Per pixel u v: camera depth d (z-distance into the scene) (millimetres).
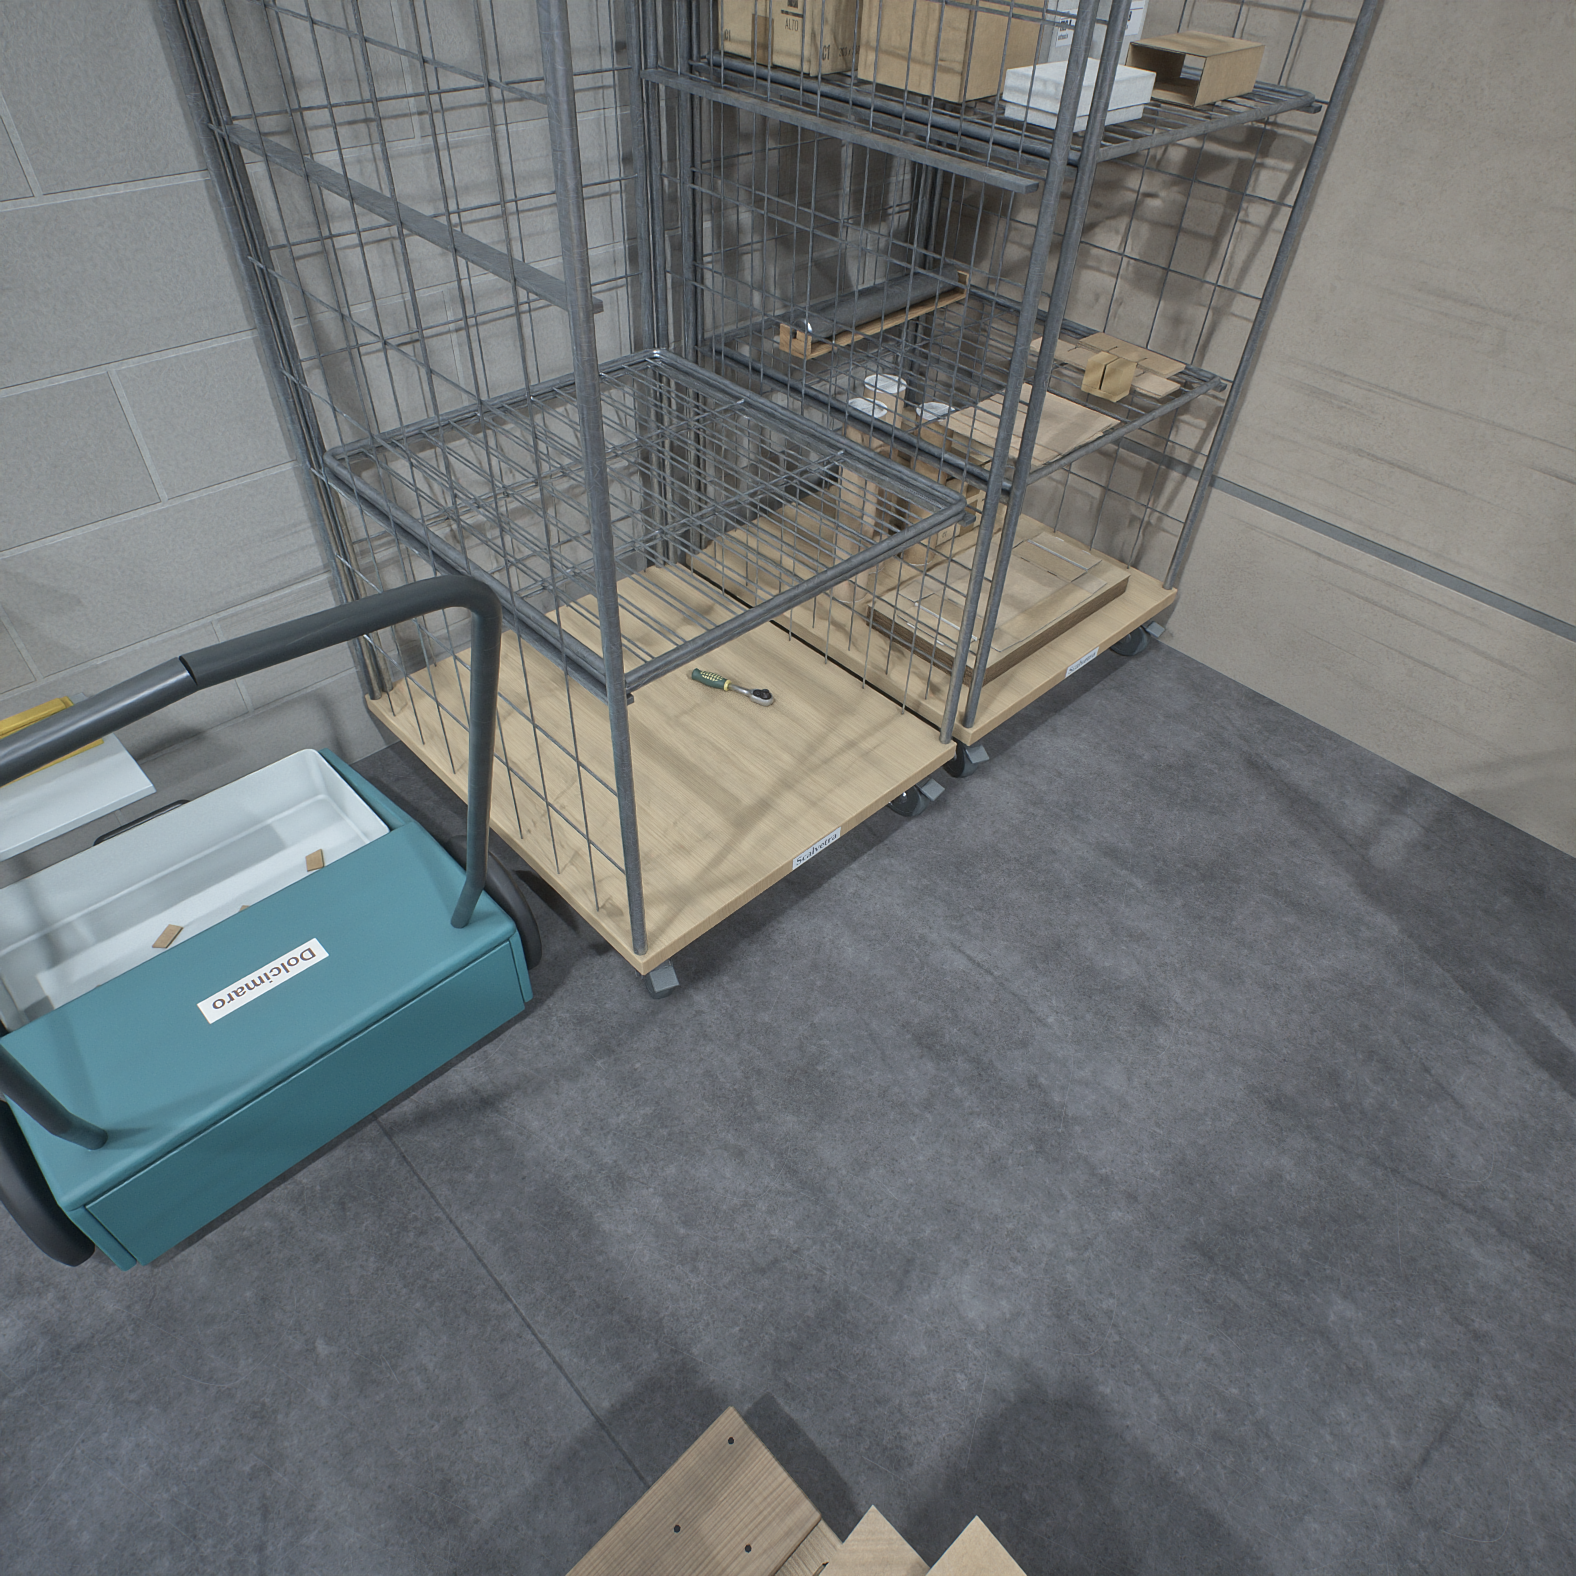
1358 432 1907
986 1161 1493
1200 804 2041
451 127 1530
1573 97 1493
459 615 2007
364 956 1419
